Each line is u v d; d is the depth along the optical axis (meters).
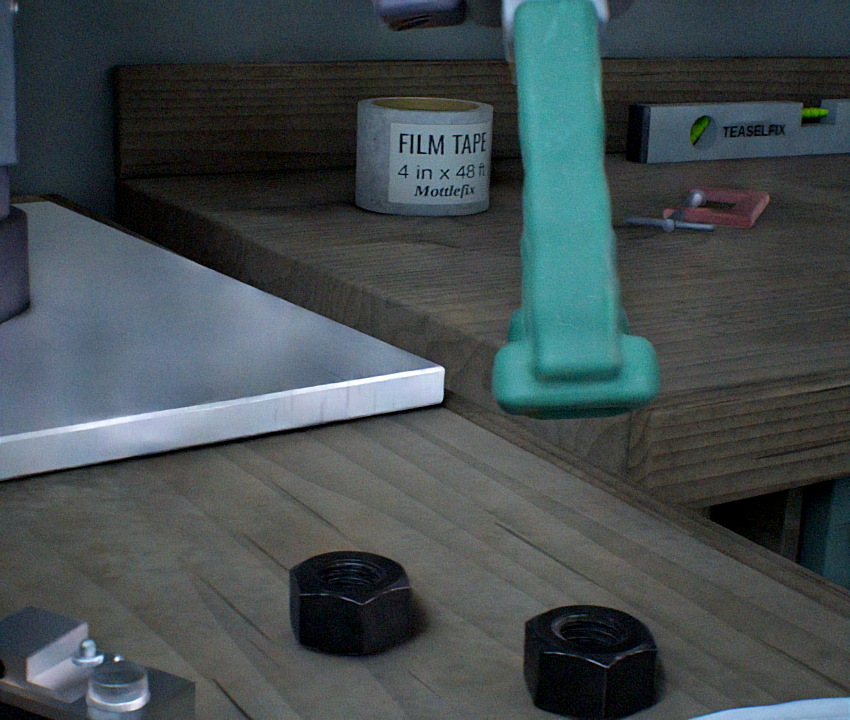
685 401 0.669
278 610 0.447
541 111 0.335
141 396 0.584
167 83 1.194
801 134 1.480
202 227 1.060
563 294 0.327
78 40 1.169
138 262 0.817
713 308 0.839
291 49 1.266
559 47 0.337
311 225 1.036
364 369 0.631
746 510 0.808
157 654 0.417
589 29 0.338
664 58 1.451
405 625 0.425
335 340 0.674
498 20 0.411
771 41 1.541
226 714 0.386
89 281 0.770
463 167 1.082
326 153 1.283
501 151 1.375
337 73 1.270
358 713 0.389
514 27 0.342
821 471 0.717
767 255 0.990
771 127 1.457
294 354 0.649
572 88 0.336
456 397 0.664
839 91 1.579
